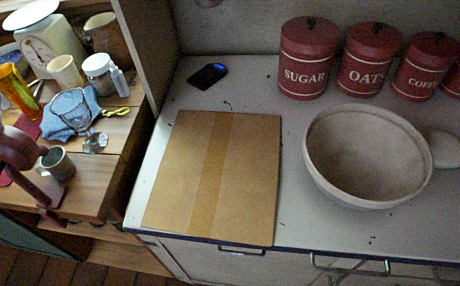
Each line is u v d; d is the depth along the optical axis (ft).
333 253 1.619
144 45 2.110
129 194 2.332
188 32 2.783
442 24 2.166
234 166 2.012
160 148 2.271
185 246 2.354
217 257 2.536
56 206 1.903
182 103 2.530
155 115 2.559
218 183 1.963
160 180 2.065
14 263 4.938
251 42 2.744
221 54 2.937
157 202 1.966
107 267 4.619
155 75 2.380
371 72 1.998
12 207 2.096
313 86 2.176
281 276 2.741
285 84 2.284
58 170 1.955
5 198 2.066
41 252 4.408
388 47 1.816
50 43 2.496
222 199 1.890
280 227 1.739
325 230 1.676
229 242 1.768
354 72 2.074
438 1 2.030
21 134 1.529
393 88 2.190
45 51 2.570
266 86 2.482
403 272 1.985
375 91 2.166
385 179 1.705
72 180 2.048
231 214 1.824
